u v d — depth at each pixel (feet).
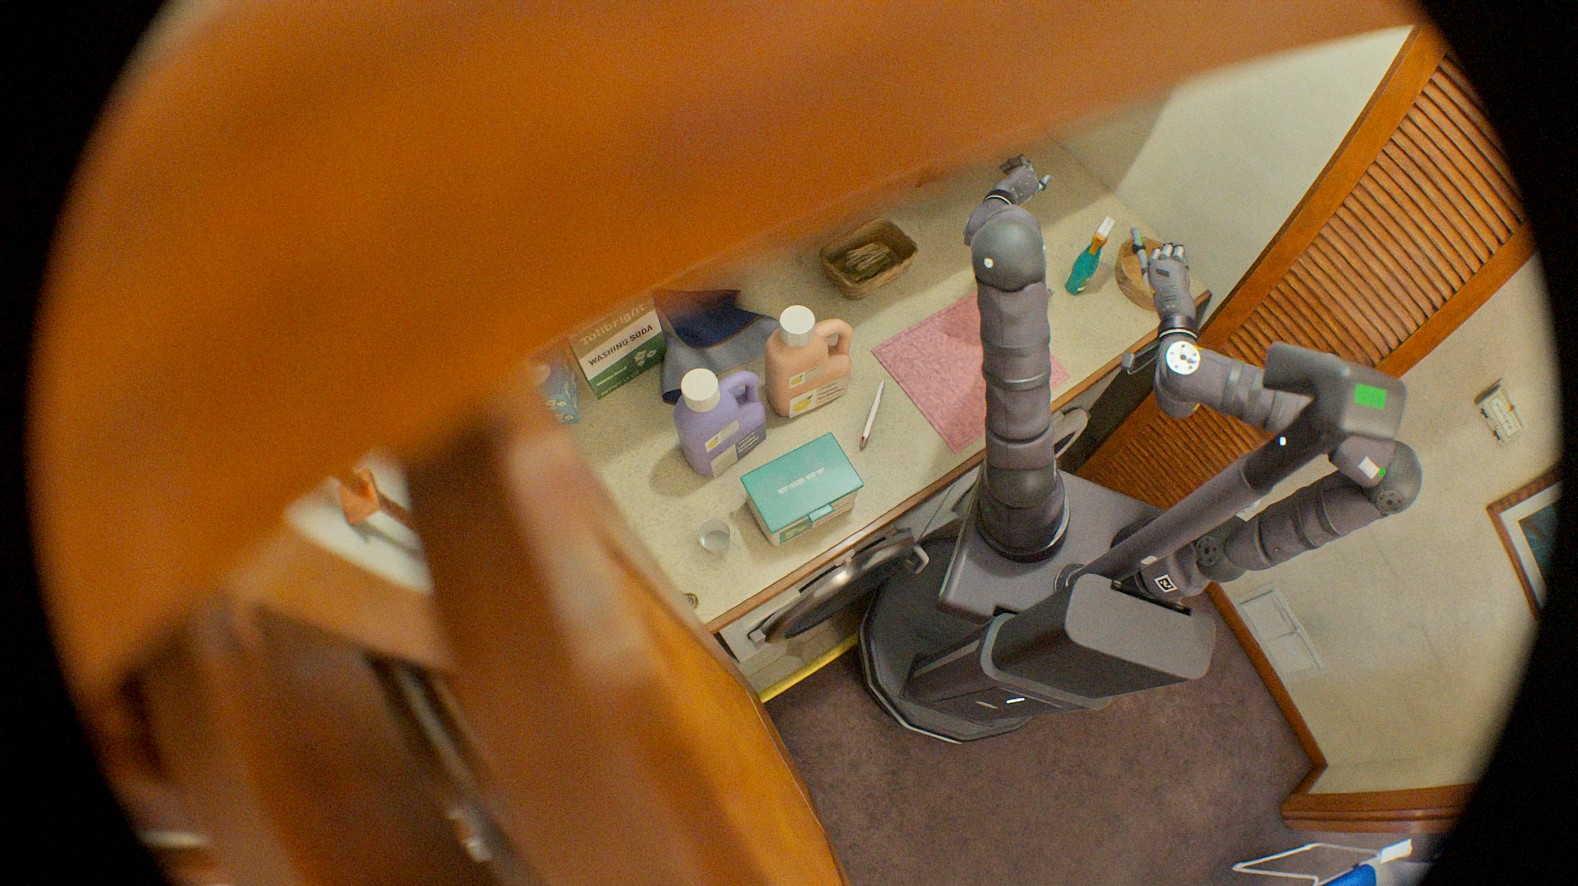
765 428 4.204
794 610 4.854
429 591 0.376
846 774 6.148
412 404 0.254
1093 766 6.104
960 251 5.036
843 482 3.855
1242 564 2.912
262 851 0.289
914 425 4.425
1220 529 3.056
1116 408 7.021
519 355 0.274
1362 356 3.245
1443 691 3.719
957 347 4.657
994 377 2.890
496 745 0.340
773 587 3.986
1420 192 2.292
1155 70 0.362
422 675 0.800
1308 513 2.482
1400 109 2.097
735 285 4.868
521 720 0.347
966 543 3.768
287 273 0.166
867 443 4.370
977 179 5.381
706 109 0.223
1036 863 5.688
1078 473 6.958
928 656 5.821
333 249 0.173
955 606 3.634
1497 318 2.468
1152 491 6.076
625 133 0.212
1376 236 2.708
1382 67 2.457
